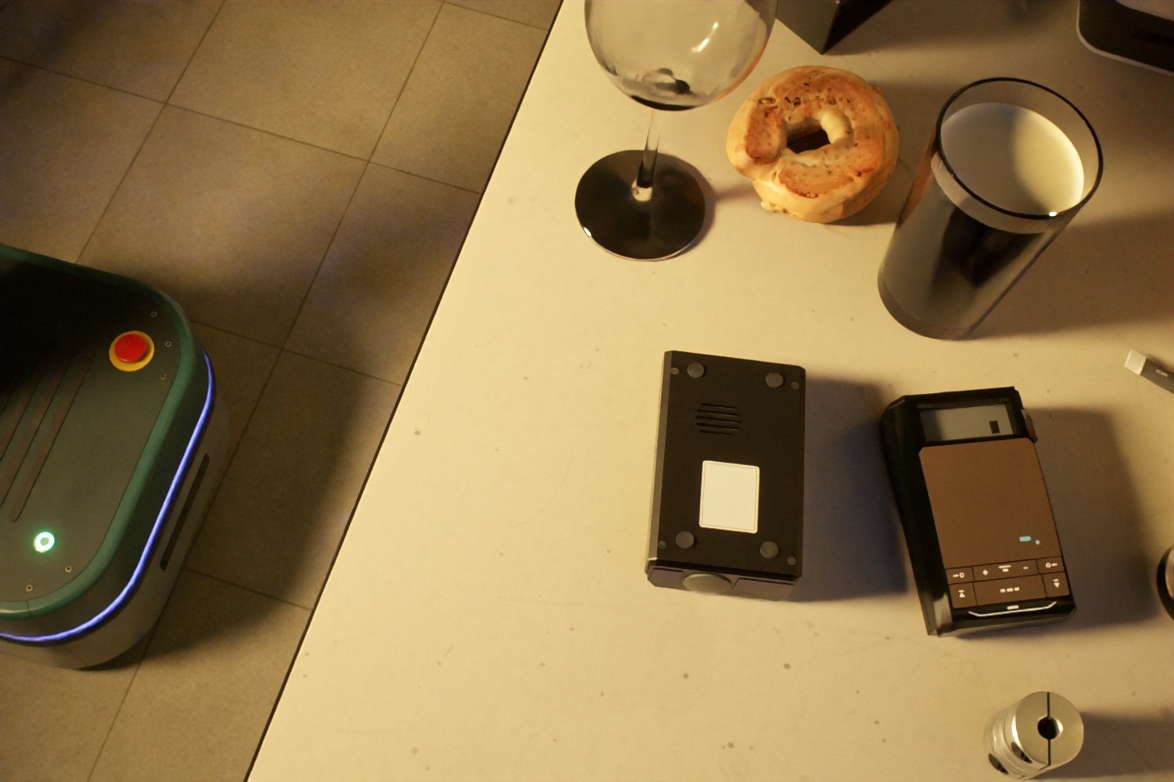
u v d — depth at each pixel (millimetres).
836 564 609
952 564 583
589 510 614
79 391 1347
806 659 588
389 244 1728
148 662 1466
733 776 563
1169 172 723
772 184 673
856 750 571
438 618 587
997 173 576
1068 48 759
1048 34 763
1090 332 673
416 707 569
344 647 579
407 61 1864
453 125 1819
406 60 1865
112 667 1461
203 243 1712
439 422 630
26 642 1313
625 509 615
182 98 1814
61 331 1377
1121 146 729
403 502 610
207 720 1442
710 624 593
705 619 594
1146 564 617
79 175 1749
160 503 1364
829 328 665
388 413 1620
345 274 1704
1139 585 612
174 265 1695
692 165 705
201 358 1406
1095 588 611
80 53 1840
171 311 1396
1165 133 735
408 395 635
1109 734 580
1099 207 709
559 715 571
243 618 1496
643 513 615
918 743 574
